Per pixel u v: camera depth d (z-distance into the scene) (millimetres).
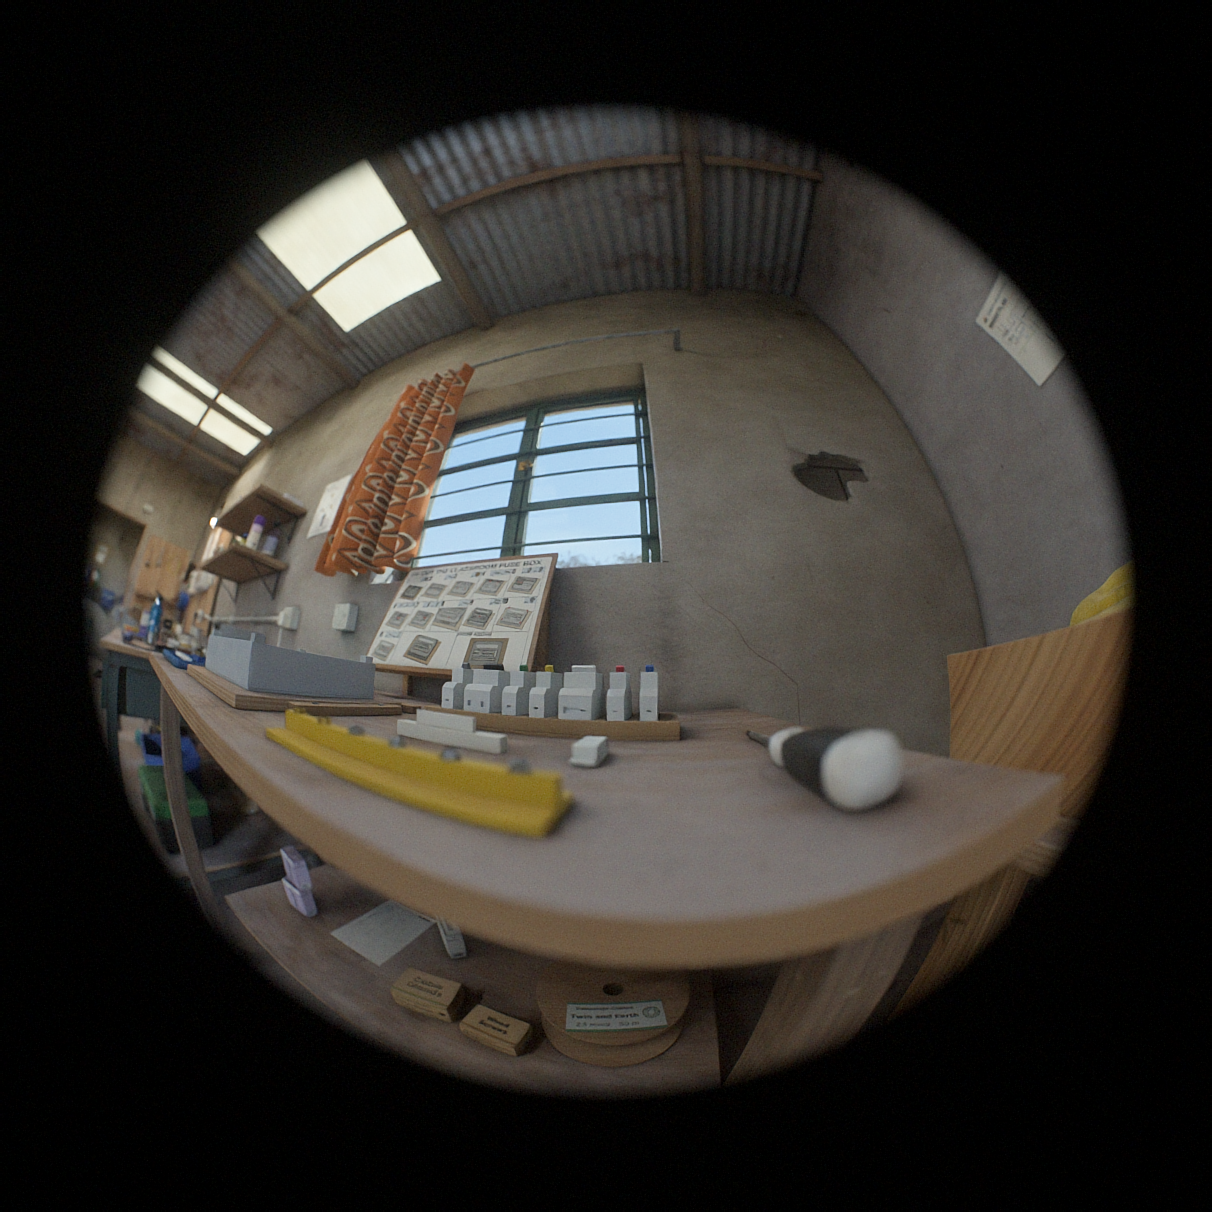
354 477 881
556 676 367
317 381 1365
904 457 677
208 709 113
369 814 78
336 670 303
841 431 735
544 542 915
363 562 736
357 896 437
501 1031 147
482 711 329
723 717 450
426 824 83
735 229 712
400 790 98
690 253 851
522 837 86
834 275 663
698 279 987
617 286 1143
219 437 1333
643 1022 170
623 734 292
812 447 733
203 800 309
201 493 1694
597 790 142
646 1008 202
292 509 1009
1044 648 67
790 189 388
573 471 976
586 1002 218
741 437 775
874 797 73
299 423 1586
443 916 51
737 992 322
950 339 349
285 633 890
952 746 133
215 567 865
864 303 610
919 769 95
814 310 947
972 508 510
